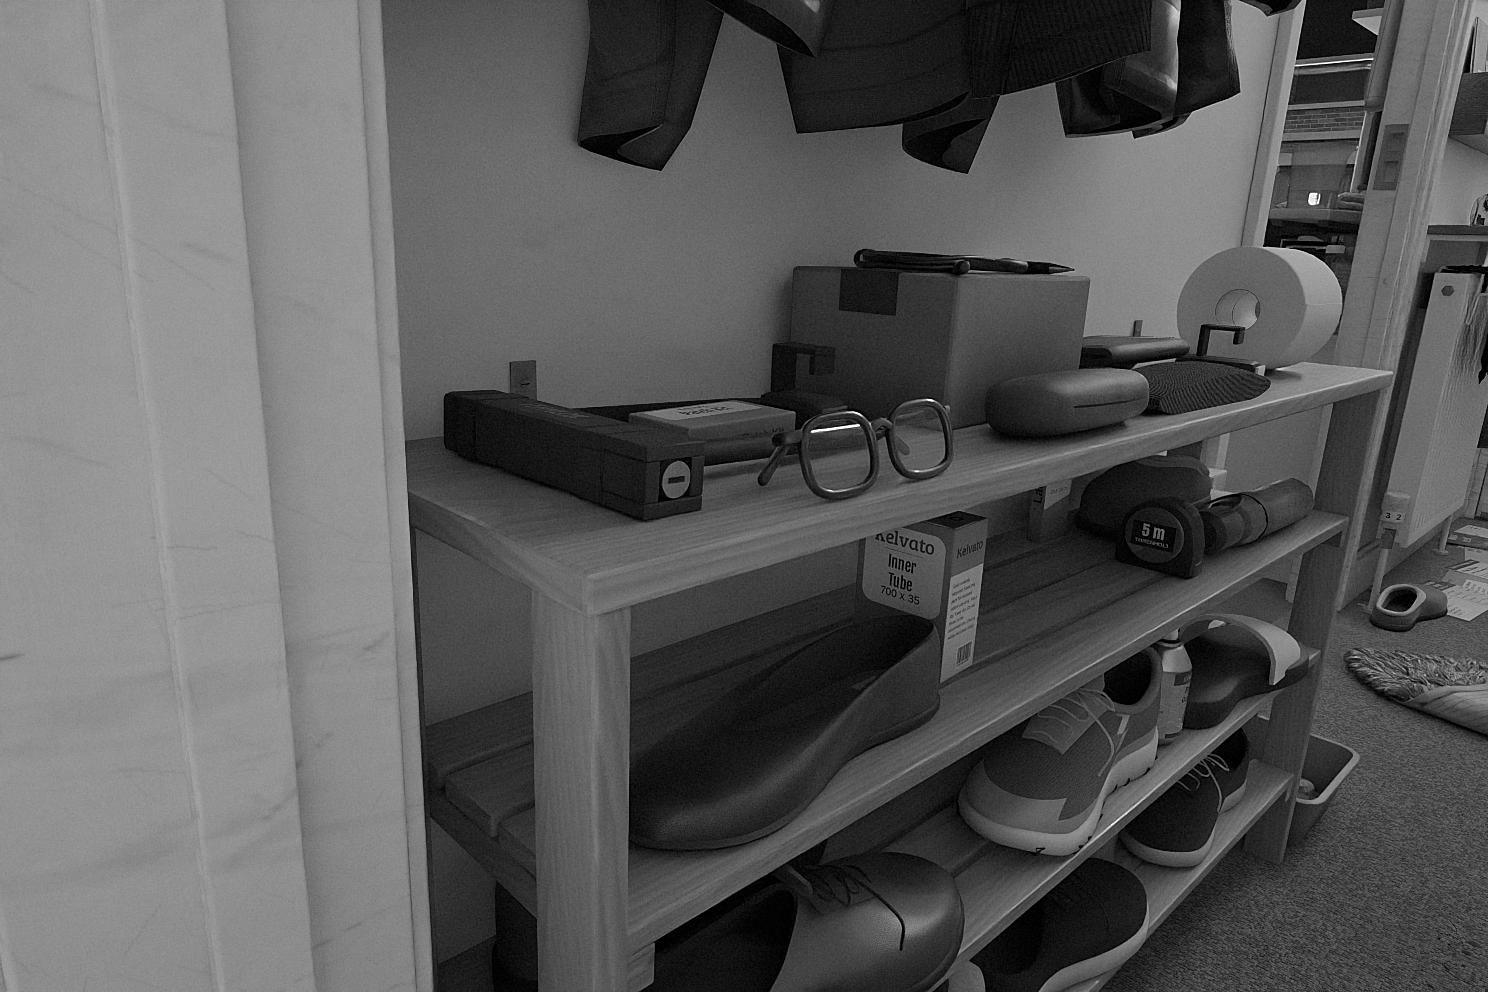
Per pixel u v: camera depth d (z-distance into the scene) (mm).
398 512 335
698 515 418
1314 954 1090
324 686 323
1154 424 688
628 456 405
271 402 292
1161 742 921
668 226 643
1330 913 1159
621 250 621
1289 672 1052
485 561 395
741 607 777
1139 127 764
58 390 254
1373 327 1999
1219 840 1067
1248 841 1269
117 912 293
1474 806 1402
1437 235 1992
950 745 573
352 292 301
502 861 482
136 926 297
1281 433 2295
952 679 669
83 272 252
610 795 379
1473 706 1614
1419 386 2072
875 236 793
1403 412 2180
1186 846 1005
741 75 659
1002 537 987
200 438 270
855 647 626
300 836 317
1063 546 966
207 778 292
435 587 580
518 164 558
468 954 623
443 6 509
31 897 275
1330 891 1200
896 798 819
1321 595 1160
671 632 728
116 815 286
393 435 327
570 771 383
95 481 264
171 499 268
